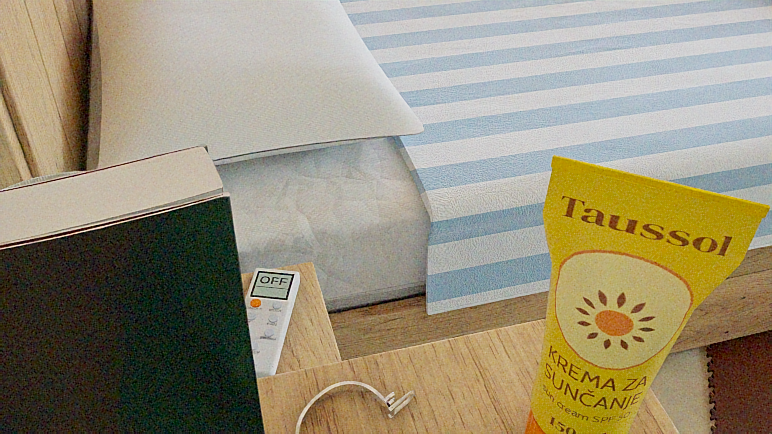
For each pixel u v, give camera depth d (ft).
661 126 3.869
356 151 3.705
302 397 1.278
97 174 0.622
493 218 3.445
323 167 3.598
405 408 1.267
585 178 0.892
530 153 3.660
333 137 3.444
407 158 3.604
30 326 0.609
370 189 3.482
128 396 0.705
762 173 3.786
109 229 0.577
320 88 3.458
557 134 3.792
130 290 0.624
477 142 3.724
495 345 1.374
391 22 4.684
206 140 3.306
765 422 4.493
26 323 0.606
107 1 4.191
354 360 1.340
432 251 3.504
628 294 0.933
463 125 3.840
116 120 3.318
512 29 4.656
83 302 0.613
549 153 3.663
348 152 3.697
